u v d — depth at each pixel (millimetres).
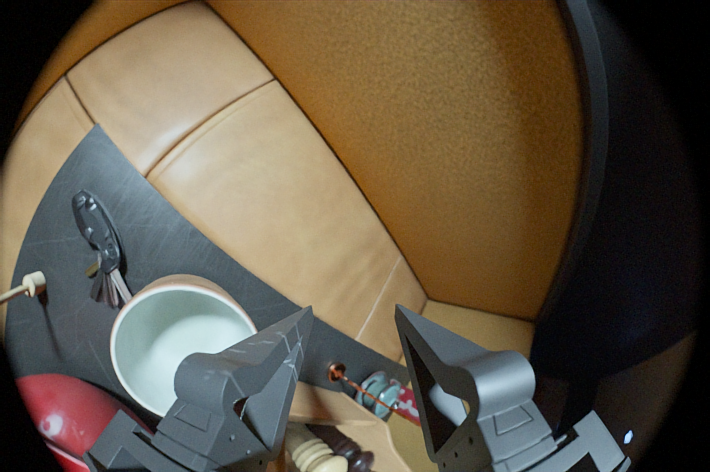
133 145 244
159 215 141
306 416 163
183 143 331
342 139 562
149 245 136
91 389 53
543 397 1285
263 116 463
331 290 699
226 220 441
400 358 1102
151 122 261
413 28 212
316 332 291
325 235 660
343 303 746
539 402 1194
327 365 312
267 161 497
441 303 1167
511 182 376
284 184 542
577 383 1062
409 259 982
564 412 973
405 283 1048
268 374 58
